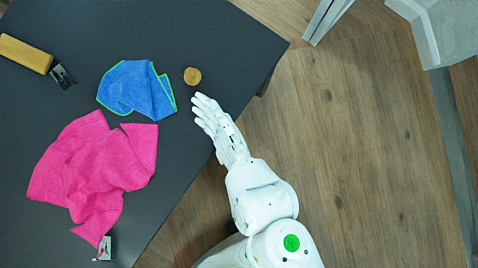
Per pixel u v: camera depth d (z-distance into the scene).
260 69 0.946
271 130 1.644
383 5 1.661
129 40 0.949
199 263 1.317
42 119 0.943
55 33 0.950
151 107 0.922
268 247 0.656
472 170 1.637
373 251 1.627
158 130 0.942
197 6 0.952
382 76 1.651
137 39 0.949
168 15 0.951
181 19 0.951
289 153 1.641
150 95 0.920
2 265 0.931
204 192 1.636
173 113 0.943
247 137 1.643
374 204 1.633
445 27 1.412
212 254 1.298
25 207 0.936
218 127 0.819
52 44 0.949
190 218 1.632
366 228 1.630
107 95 0.941
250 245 0.730
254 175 0.727
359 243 1.628
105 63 0.947
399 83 1.650
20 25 0.951
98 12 0.952
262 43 0.948
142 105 0.918
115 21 0.951
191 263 1.626
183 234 1.630
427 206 1.633
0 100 0.945
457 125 1.641
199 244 1.629
